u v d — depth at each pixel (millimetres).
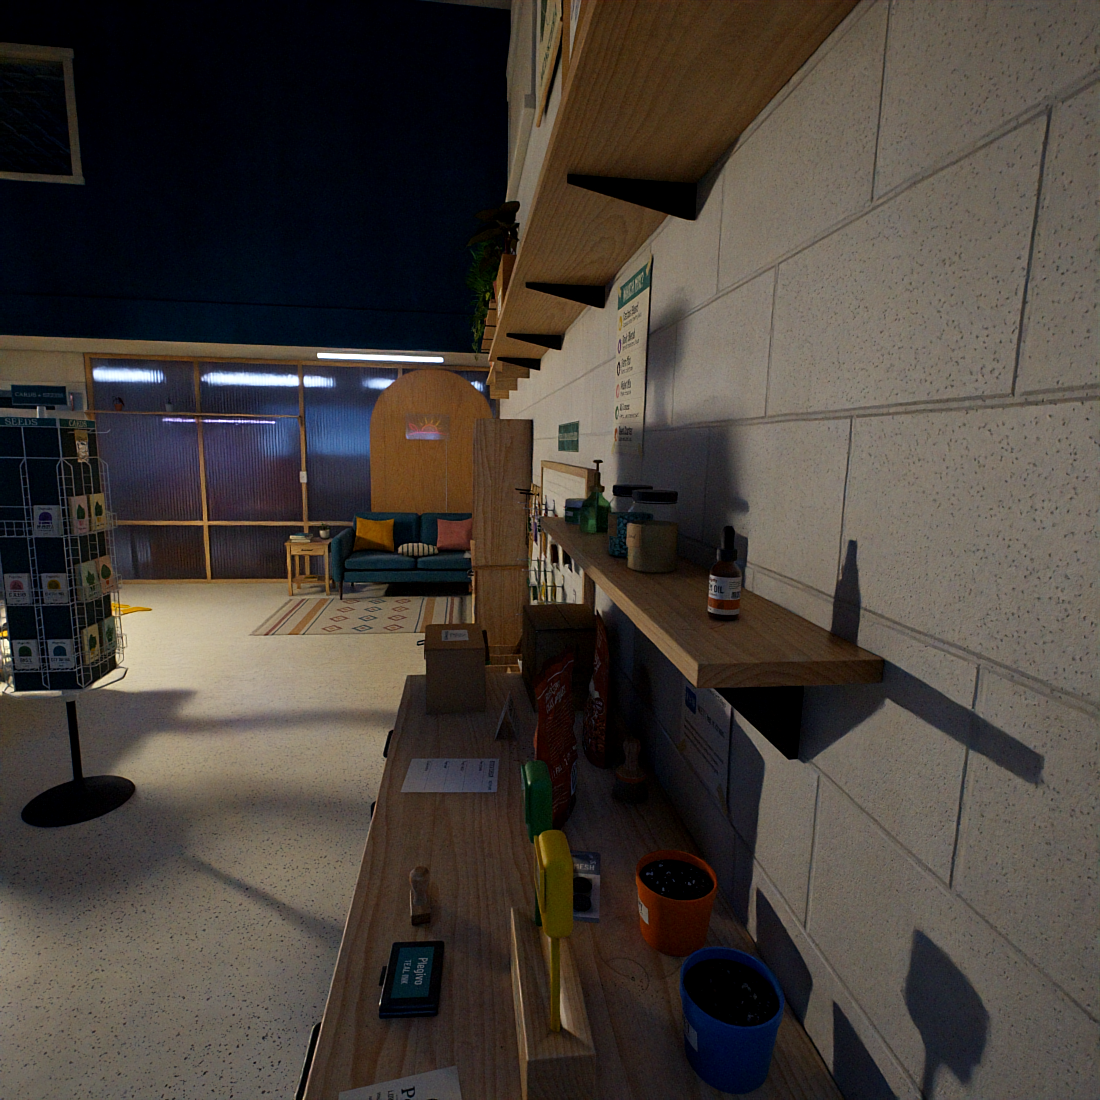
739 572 750
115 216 5483
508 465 3868
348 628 5556
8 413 6818
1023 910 473
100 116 5356
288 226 5663
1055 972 448
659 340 1353
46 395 2575
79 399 10546
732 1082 688
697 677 605
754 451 911
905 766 600
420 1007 775
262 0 5372
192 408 10398
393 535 7016
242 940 2072
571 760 1225
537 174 3584
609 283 1816
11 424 2463
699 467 1124
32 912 2175
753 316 914
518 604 4010
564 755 1183
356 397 11083
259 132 5521
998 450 496
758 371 899
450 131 5707
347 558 6581
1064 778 441
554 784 1145
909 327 594
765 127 878
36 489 2512
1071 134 436
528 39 3960
